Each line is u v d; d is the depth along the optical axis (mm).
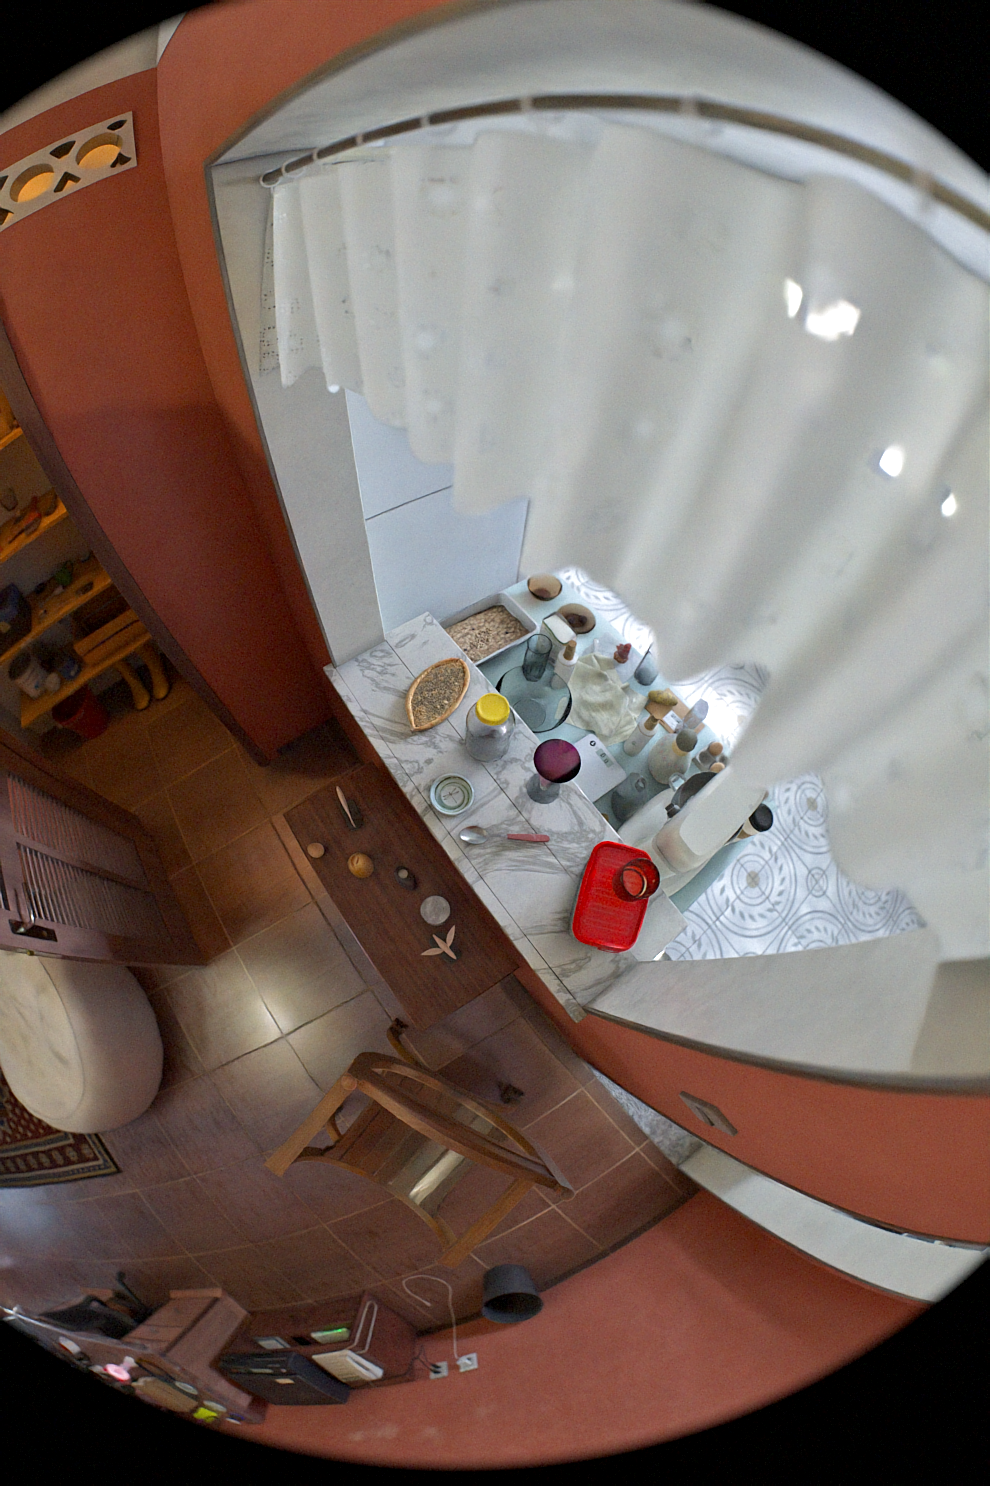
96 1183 966
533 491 333
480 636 1525
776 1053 268
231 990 1620
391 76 77
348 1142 1030
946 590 101
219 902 1801
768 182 70
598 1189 1207
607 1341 423
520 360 243
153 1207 980
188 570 1147
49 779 1249
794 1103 249
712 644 254
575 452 223
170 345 654
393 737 1112
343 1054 1526
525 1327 642
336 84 79
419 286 249
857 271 60
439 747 1102
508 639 1525
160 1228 912
